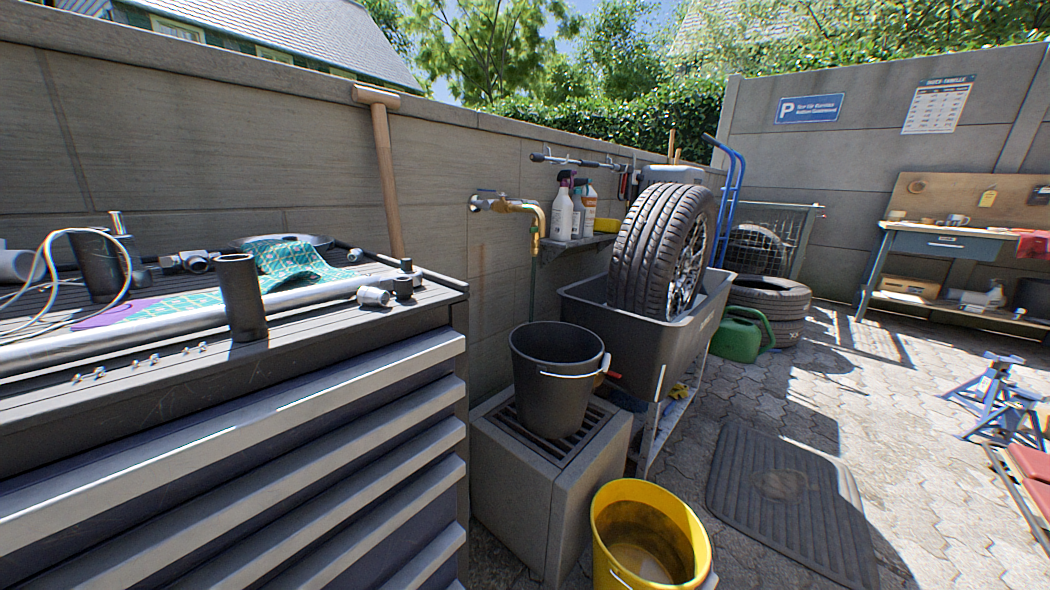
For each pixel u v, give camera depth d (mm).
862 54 3868
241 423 271
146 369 262
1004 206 2666
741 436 1525
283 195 699
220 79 584
